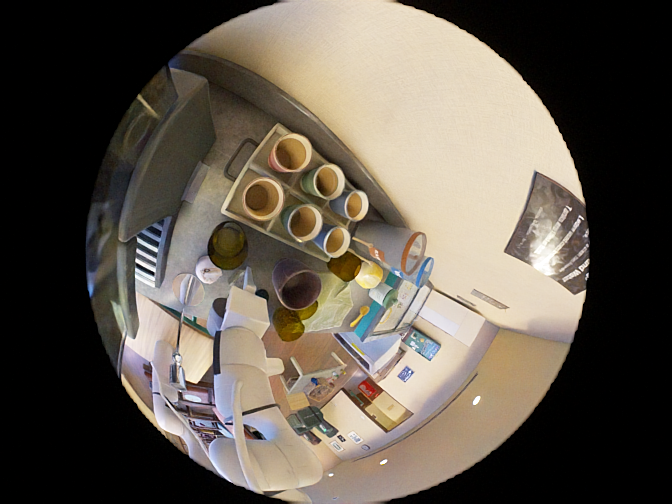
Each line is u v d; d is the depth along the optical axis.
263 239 0.341
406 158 0.252
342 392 3.483
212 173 0.221
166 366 0.161
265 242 0.346
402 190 0.375
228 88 0.144
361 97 0.160
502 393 0.413
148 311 0.187
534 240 0.130
